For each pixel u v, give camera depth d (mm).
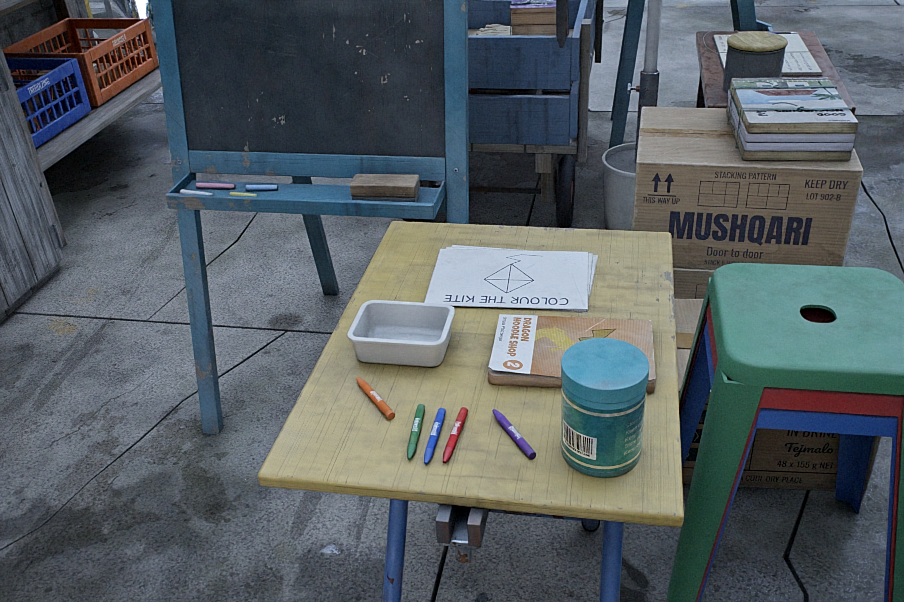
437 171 1470
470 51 2034
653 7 2056
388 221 2481
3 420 1804
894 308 1134
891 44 3609
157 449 1703
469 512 889
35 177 2186
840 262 1672
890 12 4004
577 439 838
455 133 1443
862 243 2244
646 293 1128
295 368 1906
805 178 1599
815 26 3880
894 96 3109
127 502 1585
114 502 1587
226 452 1686
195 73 1498
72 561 1474
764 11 4128
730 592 1355
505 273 1180
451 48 1399
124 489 1614
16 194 2121
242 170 1536
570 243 1250
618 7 4334
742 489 1537
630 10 2391
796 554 1411
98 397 1853
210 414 1720
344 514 1533
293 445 913
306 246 2378
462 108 1428
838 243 1652
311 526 1513
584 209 2484
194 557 1468
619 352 837
